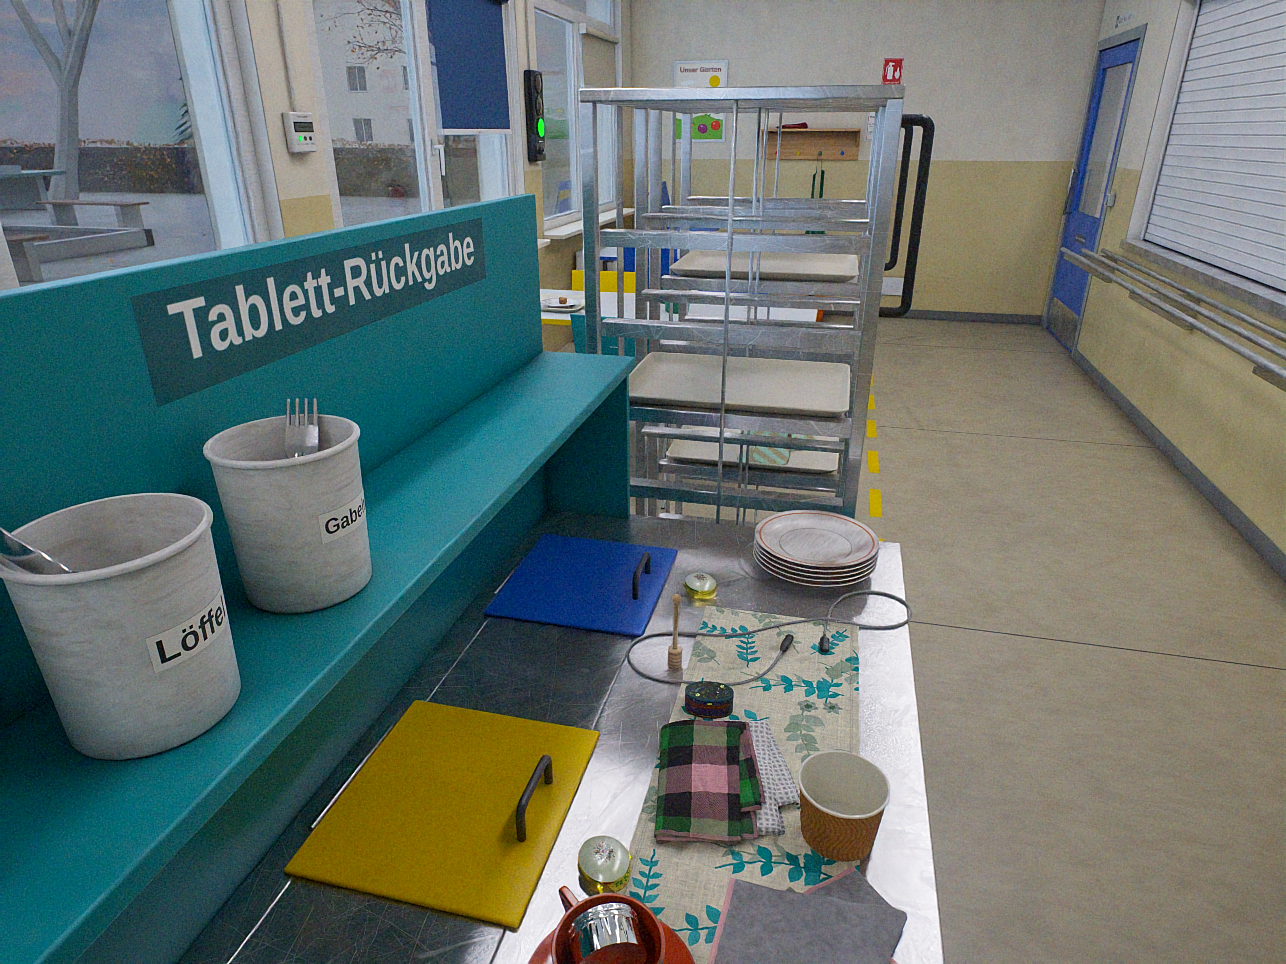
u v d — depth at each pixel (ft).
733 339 4.814
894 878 2.547
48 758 1.641
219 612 1.705
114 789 1.564
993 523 11.080
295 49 9.138
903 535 10.754
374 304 2.949
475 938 2.359
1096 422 14.923
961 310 22.841
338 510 2.084
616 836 2.700
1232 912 5.555
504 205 3.982
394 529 2.587
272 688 1.847
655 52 22.193
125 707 1.579
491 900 2.449
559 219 18.604
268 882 2.536
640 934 2.148
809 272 6.651
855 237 4.432
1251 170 12.098
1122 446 13.783
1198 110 14.183
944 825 6.256
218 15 8.269
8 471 1.684
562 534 4.729
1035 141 20.826
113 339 1.899
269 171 9.010
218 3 8.243
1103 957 5.254
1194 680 7.904
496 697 3.365
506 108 15.077
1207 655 8.281
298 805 2.790
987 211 21.717
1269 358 10.498
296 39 9.139
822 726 3.193
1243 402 11.048
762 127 22.266
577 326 10.862
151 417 2.027
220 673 1.719
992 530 10.885
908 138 5.621
